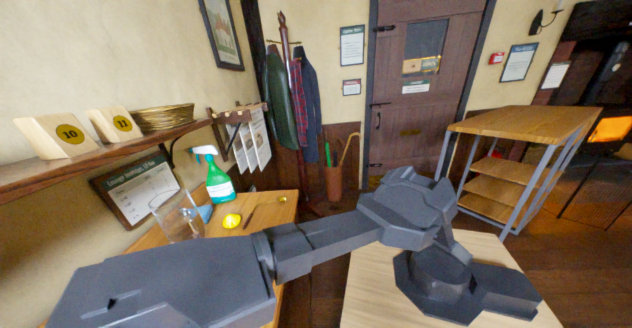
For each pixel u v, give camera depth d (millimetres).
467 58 1704
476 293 439
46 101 390
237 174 1234
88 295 102
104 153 338
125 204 517
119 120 415
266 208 750
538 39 1618
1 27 340
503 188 1736
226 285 117
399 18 1577
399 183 263
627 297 1086
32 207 361
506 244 1482
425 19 1581
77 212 426
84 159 310
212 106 998
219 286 116
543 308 420
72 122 342
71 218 415
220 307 106
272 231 175
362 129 2061
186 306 104
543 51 1657
